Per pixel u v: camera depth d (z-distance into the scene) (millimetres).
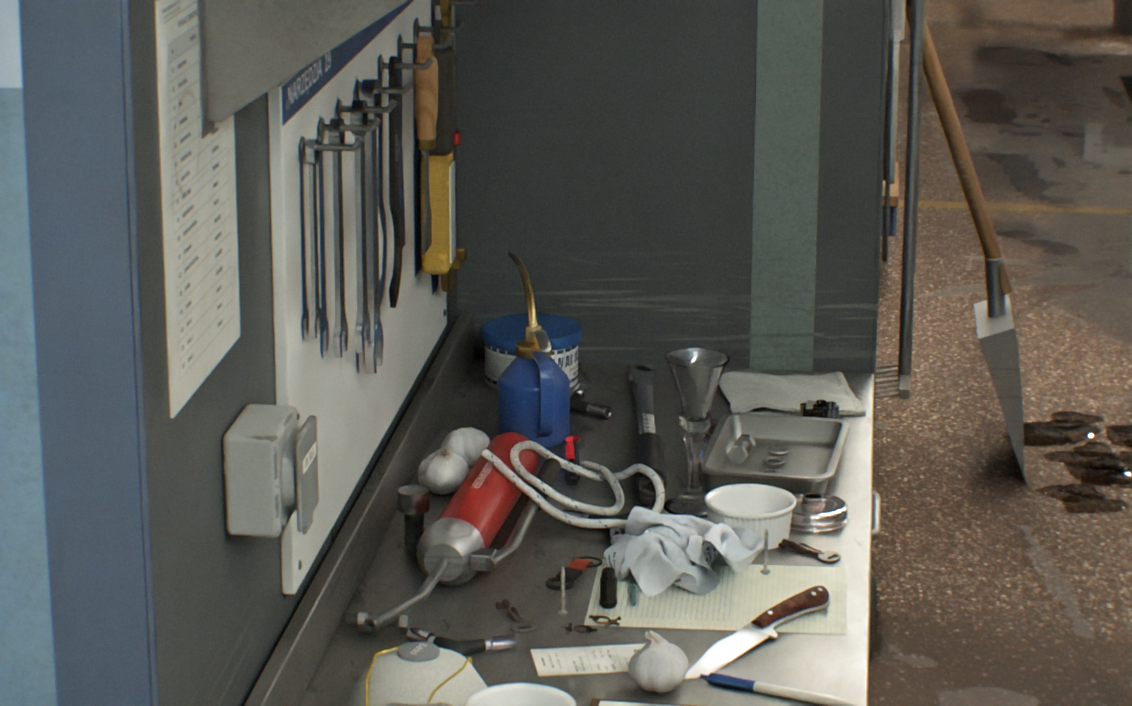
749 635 2422
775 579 2573
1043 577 5046
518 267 2975
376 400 2661
